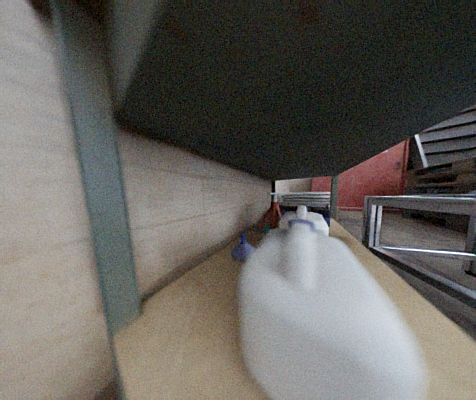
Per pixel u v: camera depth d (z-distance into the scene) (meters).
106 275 0.161
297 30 0.084
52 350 0.155
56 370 0.158
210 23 0.080
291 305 0.091
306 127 0.209
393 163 1.673
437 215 1.042
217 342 0.159
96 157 0.151
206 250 0.403
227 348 0.153
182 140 0.250
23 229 0.138
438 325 0.174
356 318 0.073
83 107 0.142
